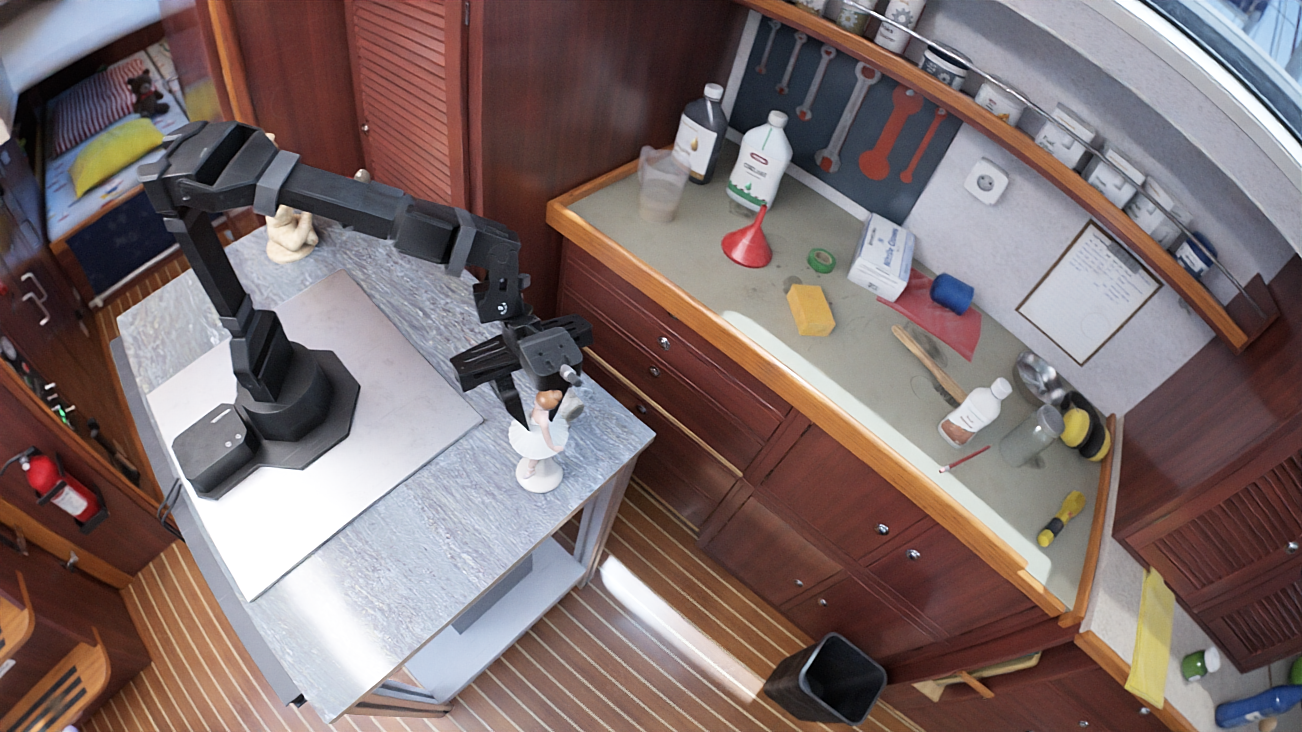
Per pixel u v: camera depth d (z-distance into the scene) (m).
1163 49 0.400
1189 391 0.781
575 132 0.990
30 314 0.907
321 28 0.825
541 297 1.306
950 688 1.123
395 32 0.768
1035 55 0.777
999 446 0.935
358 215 0.430
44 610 0.683
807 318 0.977
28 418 0.686
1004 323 1.162
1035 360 1.071
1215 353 0.737
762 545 1.362
